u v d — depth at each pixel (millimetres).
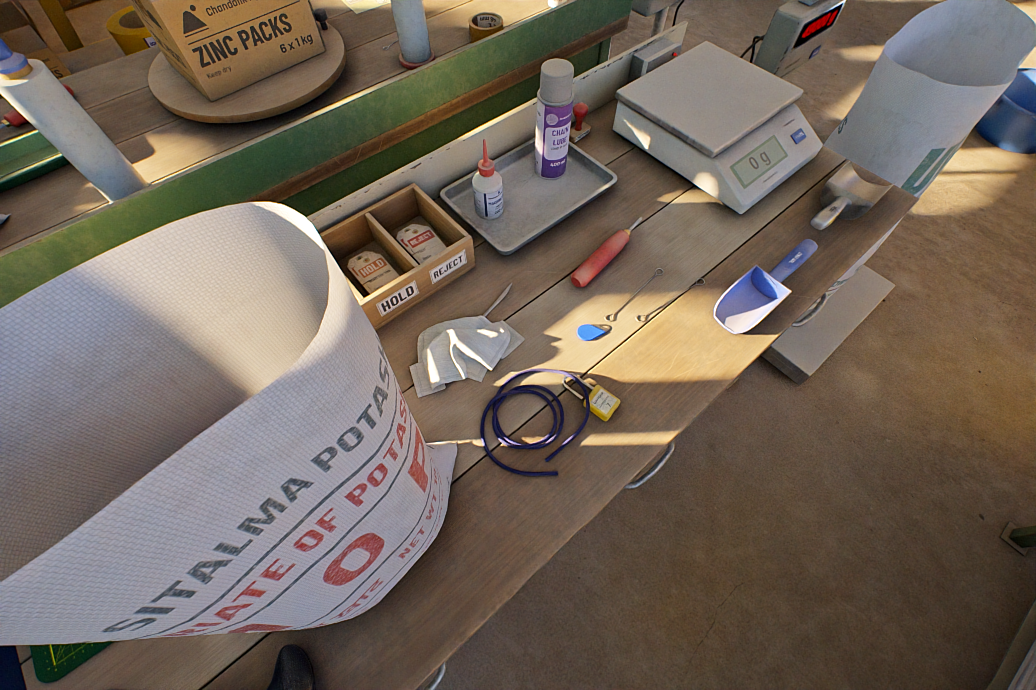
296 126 915
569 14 1180
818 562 1388
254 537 291
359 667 552
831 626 1306
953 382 1688
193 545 251
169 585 253
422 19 1107
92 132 803
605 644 1284
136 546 219
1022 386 1680
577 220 919
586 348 772
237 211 282
